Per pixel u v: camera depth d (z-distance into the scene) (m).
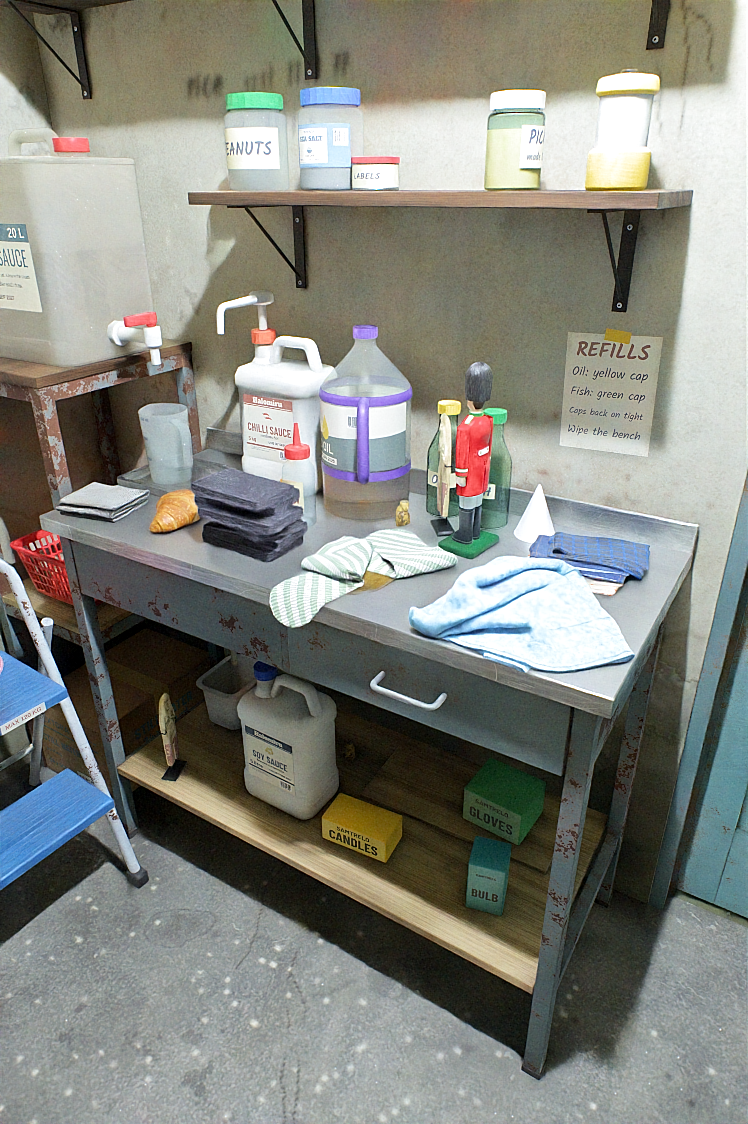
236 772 1.647
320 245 1.406
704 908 1.583
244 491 1.213
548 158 1.141
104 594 1.427
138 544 1.289
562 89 1.095
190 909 1.590
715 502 1.203
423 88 1.199
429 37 1.165
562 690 0.927
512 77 1.124
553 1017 1.379
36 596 1.749
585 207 0.948
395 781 1.606
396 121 1.242
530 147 1.024
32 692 1.460
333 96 1.129
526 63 1.107
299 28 1.269
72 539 1.374
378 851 1.419
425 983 1.439
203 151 1.463
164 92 1.459
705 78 1.001
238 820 1.523
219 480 1.263
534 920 1.312
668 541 1.253
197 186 1.502
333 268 1.410
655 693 1.390
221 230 1.512
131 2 1.422
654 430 1.211
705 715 1.355
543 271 1.208
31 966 1.477
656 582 1.154
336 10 1.224
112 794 1.838
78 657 2.057
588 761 0.972
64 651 2.012
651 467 1.236
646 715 1.388
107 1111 1.245
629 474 1.260
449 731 1.075
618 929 1.540
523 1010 1.391
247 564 1.218
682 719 1.381
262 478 1.270
